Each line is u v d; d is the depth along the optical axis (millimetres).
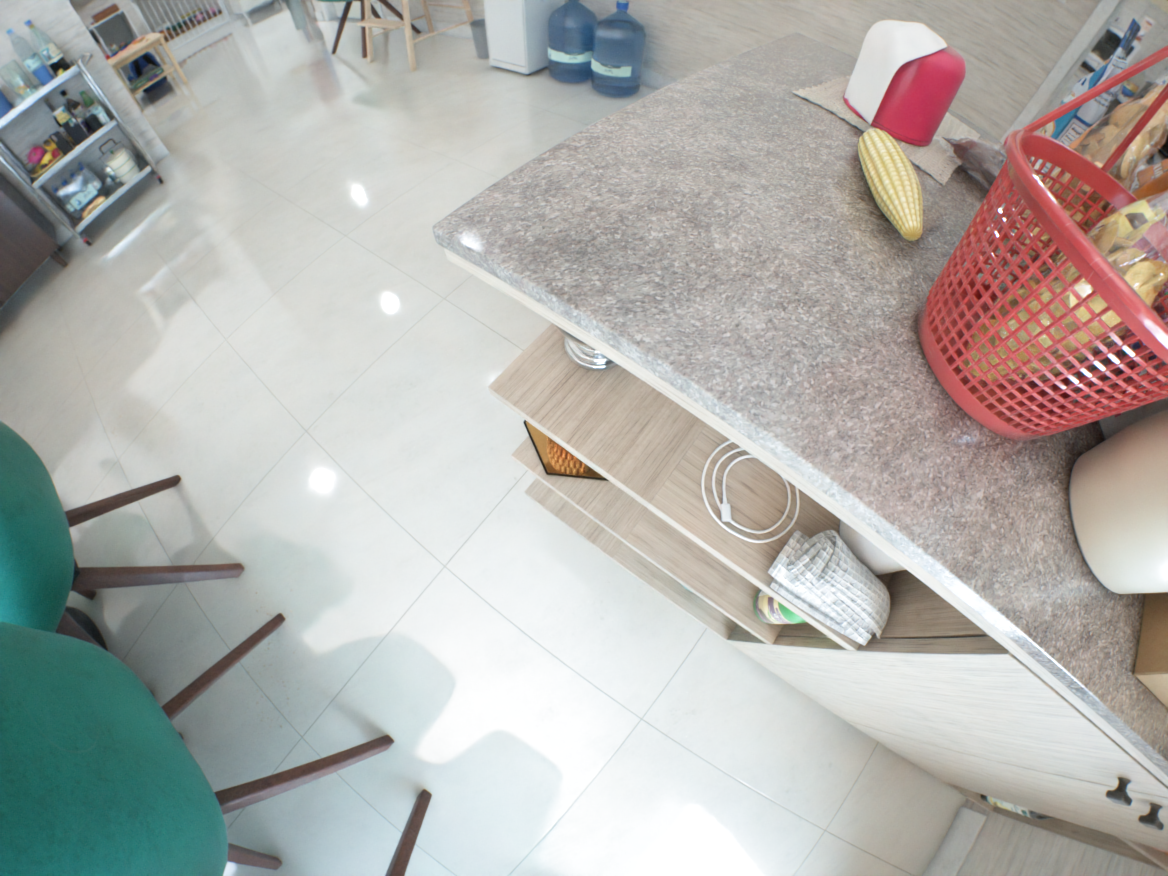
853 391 268
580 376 562
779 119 410
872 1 1073
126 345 1264
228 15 3075
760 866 771
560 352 575
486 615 1000
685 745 897
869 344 285
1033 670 228
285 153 1731
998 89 1022
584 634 993
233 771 786
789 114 418
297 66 2246
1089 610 210
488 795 835
